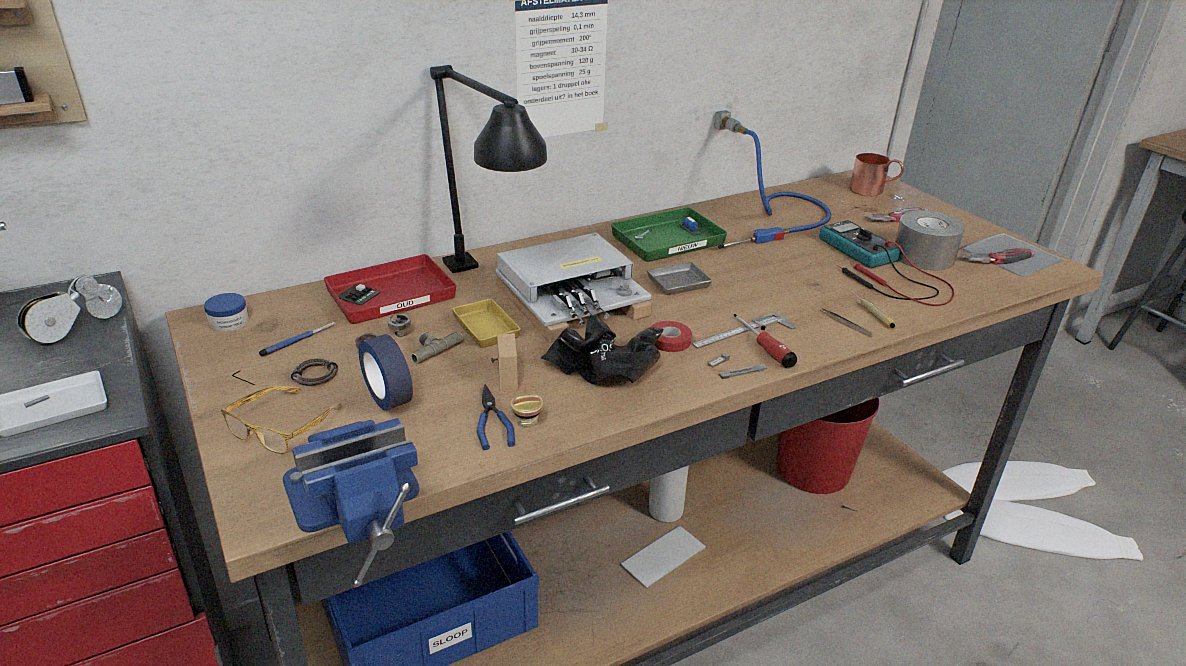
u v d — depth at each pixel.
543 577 1.990
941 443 2.766
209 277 1.645
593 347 1.509
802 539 2.116
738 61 2.001
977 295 1.755
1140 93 2.832
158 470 1.237
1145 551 2.395
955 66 3.319
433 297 1.656
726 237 1.957
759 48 2.012
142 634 1.341
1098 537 2.403
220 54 1.467
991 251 1.928
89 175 1.462
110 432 1.160
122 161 1.476
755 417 1.567
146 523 1.248
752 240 1.922
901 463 2.371
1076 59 2.910
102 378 1.264
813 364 1.524
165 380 1.705
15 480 1.124
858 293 1.749
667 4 1.836
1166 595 2.265
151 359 1.670
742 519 2.168
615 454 1.416
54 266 1.506
